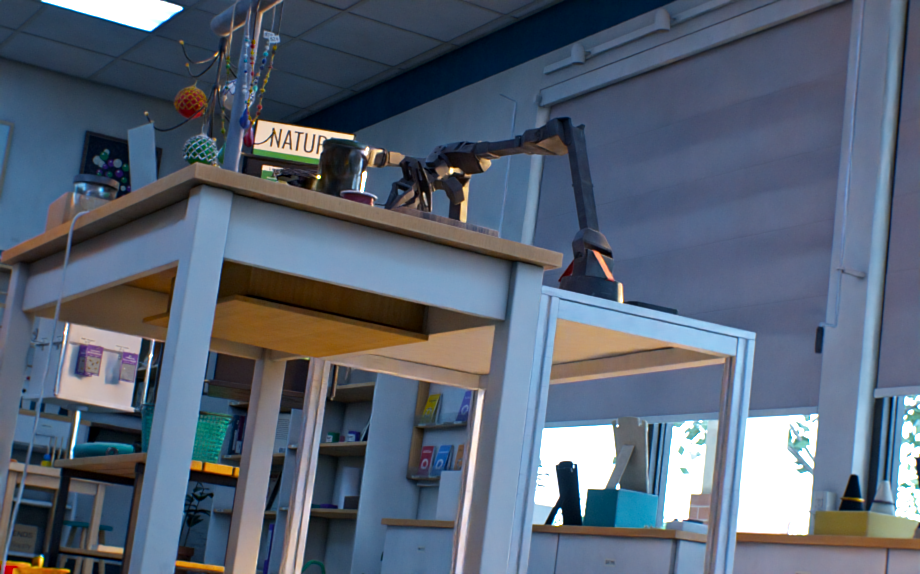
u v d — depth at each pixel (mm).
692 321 3202
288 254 2782
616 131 7557
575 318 3091
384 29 8863
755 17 6733
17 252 3592
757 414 6264
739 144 6732
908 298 5709
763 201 6519
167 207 2904
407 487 8335
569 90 7899
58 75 10409
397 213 2845
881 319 5852
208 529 9915
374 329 3189
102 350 6291
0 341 3656
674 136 7144
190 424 2650
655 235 7115
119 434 10370
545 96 8086
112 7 9079
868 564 4814
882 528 5145
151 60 9923
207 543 9887
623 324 3136
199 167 2678
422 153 9125
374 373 9065
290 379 4675
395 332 3210
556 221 7846
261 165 4764
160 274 3594
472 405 4229
